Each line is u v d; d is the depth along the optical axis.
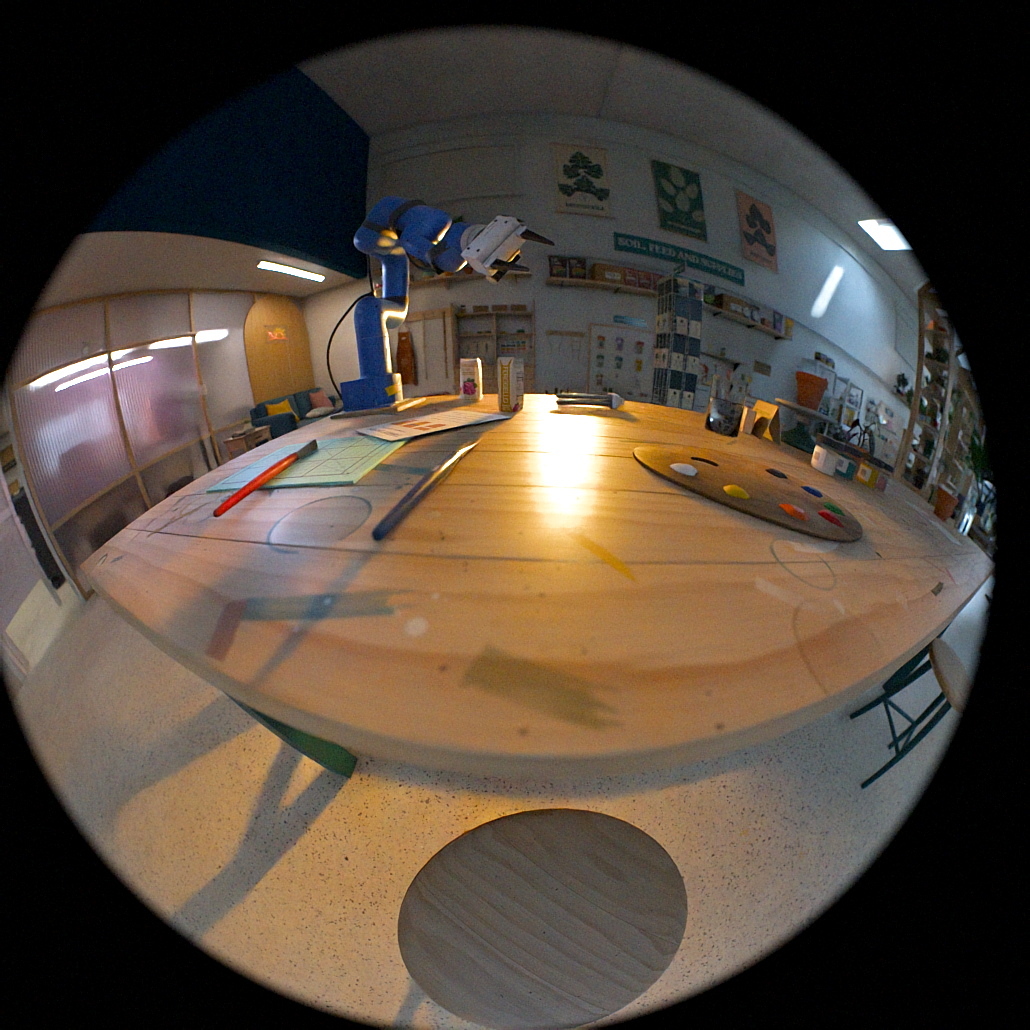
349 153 1.426
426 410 0.580
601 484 0.217
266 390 2.931
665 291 1.402
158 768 0.346
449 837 0.444
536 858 0.180
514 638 0.101
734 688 0.070
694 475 0.230
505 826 0.215
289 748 0.590
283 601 0.114
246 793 0.428
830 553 0.123
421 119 1.303
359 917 0.224
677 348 1.533
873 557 0.109
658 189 1.770
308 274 2.293
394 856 0.387
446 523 0.171
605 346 3.309
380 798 0.517
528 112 1.225
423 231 0.393
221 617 0.101
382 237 0.427
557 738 0.068
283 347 3.026
